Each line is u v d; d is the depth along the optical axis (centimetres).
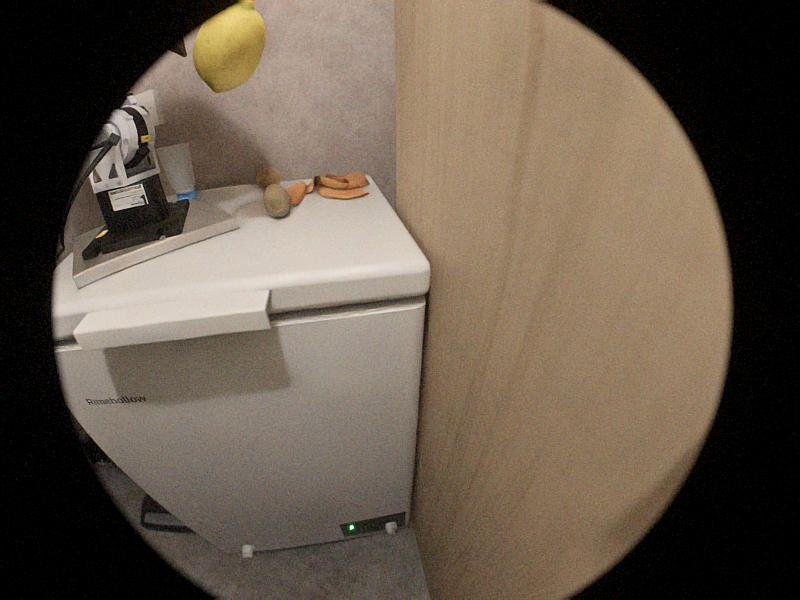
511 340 19.5
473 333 25.5
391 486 60.1
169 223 36.5
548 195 14.2
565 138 12.4
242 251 34.3
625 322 10.7
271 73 62.8
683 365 8.4
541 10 11.3
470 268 24.5
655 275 9.2
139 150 32.6
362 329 35.0
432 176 30.9
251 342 32.9
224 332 27.1
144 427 37.5
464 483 32.2
